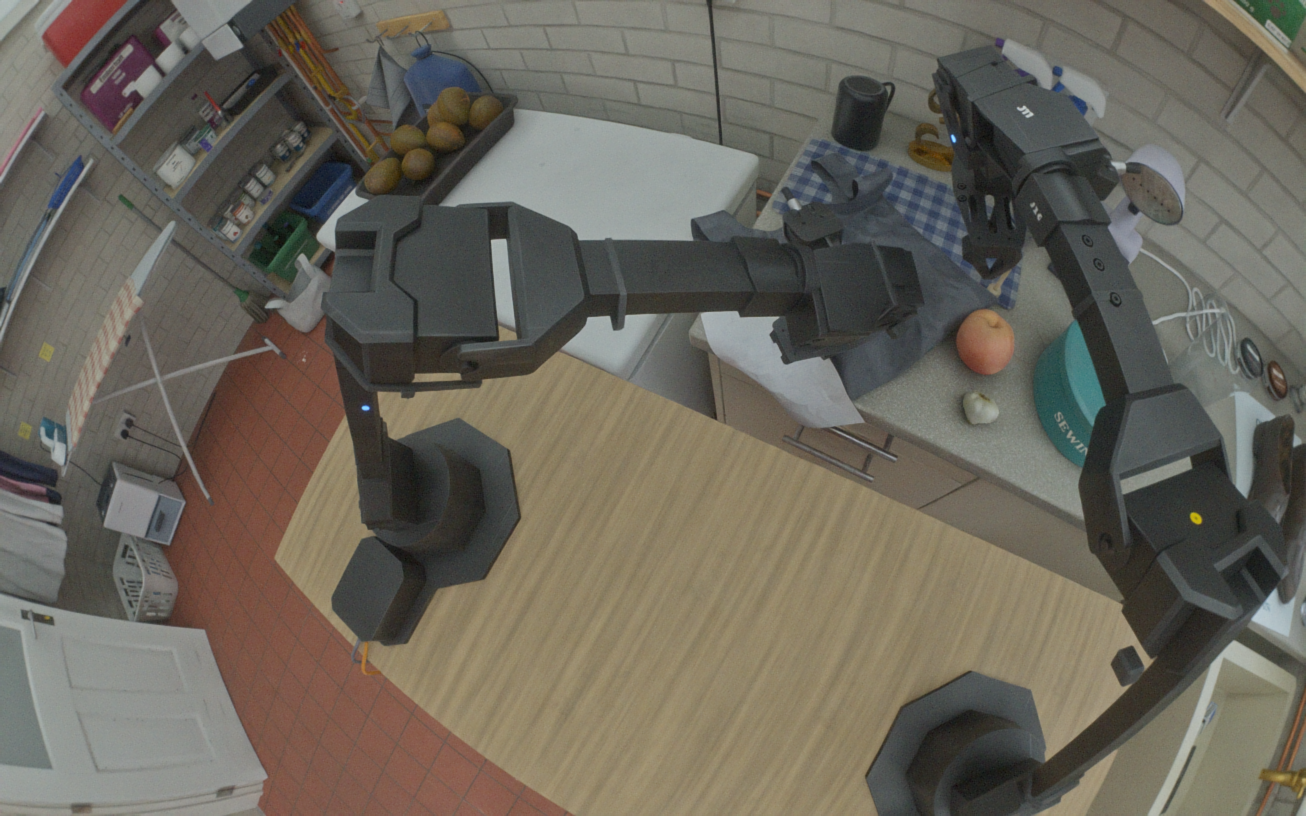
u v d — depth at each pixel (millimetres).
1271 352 459
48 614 654
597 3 789
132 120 812
